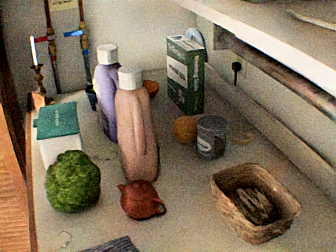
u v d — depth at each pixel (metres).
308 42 0.328
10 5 1.177
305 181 0.874
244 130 1.093
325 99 0.376
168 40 1.171
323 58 0.289
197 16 1.470
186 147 1.021
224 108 1.217
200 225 0.761
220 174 0.807
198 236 0.734
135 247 0.697
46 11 1.212
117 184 0.886
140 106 0.802
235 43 0.546
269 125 1.026
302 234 0.721
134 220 0.778
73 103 1.022
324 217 0.759
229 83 1.227
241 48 0.530
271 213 0.777
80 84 1.449
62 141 0.894
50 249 0.698
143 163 0.849
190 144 1.034
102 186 0.879
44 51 1.322
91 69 1.434
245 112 1.152
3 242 1.453
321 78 0.283
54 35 1.250
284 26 0.377
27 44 1.281
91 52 1.397
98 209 0.808
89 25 1.337
